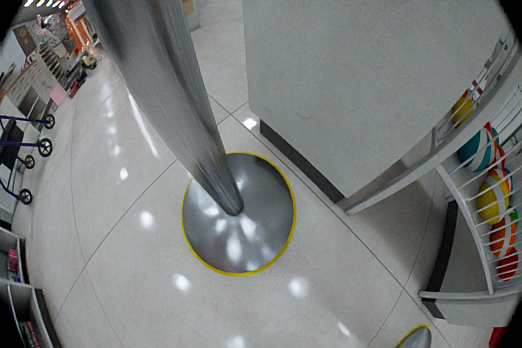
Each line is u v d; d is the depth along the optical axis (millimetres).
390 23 89
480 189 88
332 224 394
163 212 404
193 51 78
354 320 285
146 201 414
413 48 87
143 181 439
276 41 223
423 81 98
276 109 354
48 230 311
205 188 202
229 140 493
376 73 143
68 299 213
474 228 87
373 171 239
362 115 197
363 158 243
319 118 272
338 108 225
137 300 296
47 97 796
